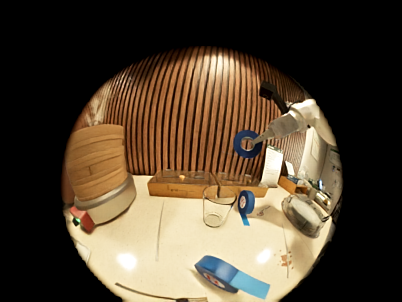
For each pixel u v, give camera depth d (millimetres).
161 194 336
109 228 154
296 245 141
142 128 395
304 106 64
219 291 84
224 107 387
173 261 140
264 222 259
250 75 238
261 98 337
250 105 375
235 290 55
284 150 516
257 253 158
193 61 180
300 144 485
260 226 243
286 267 92
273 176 547
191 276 114
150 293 59
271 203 371
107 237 128
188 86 295
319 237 109
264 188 381
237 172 576
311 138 437
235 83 286
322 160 600
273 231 217
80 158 73
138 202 290
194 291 84
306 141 464
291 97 257
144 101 303
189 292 81
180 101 352
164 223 233
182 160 522
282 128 142
